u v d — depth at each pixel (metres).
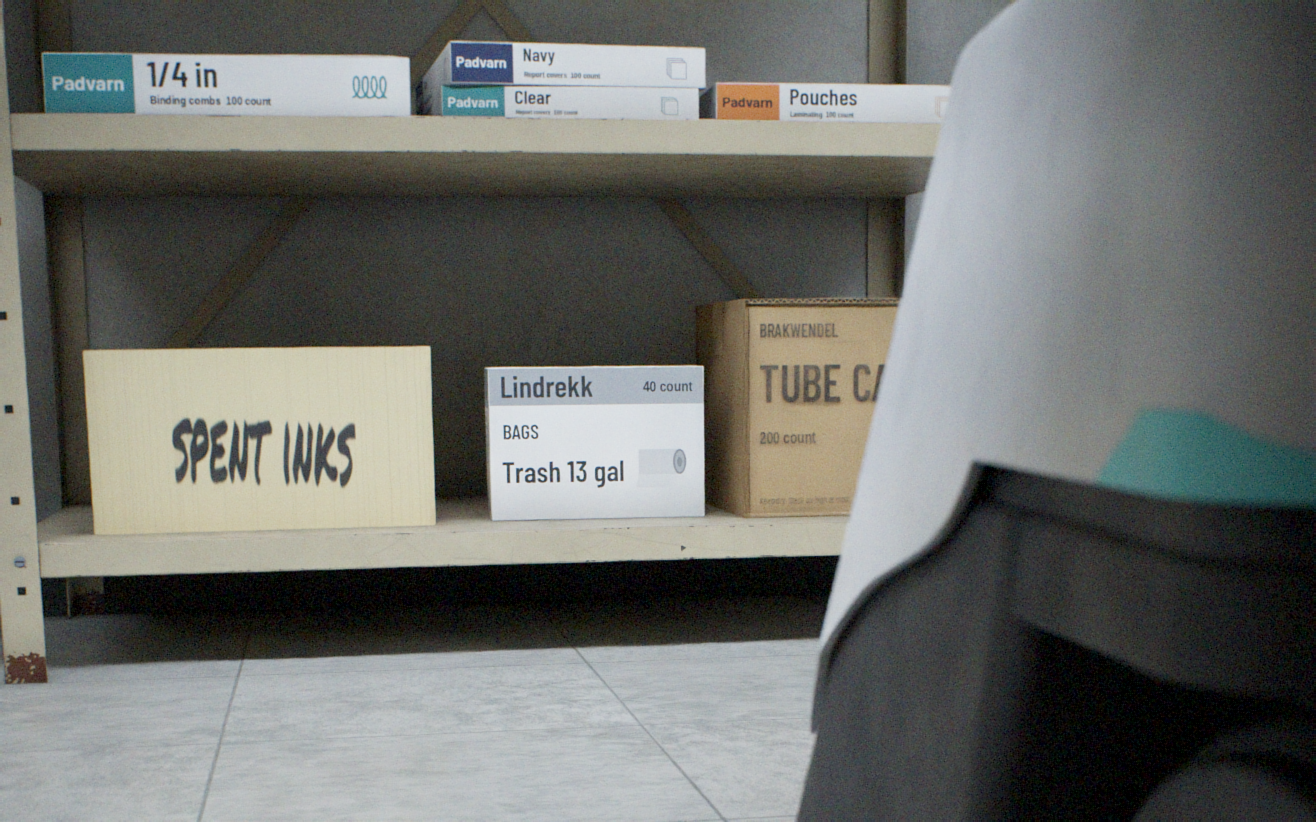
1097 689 0.521
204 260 2.044
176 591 2.099
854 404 1.808
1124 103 0.426
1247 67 0.365
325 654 1.791
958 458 0.551
